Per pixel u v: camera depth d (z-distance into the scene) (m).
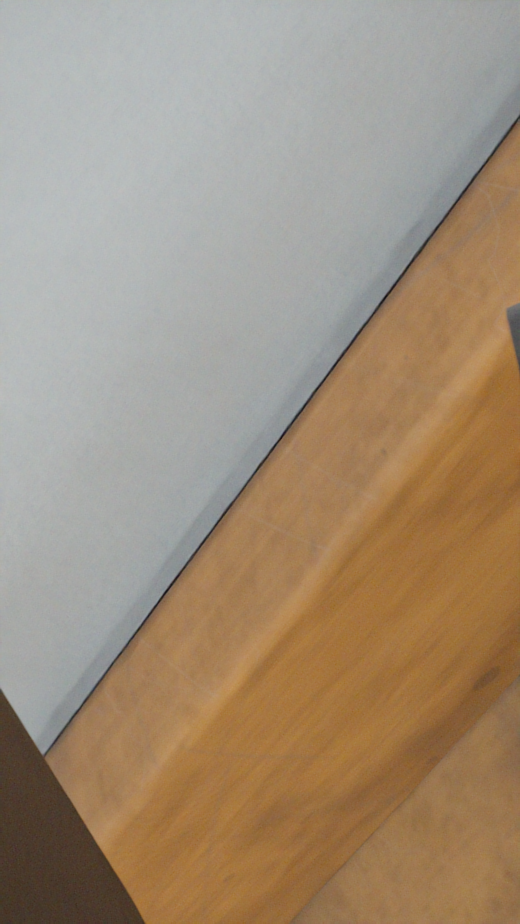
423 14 0.217
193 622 0.274
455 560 0.275
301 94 0.217
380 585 0.269
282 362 0.257
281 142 0.222
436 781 0.338
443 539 0.268
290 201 0.232
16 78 0.194
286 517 0.261
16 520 0.255
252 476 0.276
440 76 0.227
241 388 0.257
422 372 0.244
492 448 0.254
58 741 0.297
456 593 0.284
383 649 0.286
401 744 0.319
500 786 0.328
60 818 0.070
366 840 0.350
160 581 0.286
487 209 0.236
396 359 0.247
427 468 0.250
